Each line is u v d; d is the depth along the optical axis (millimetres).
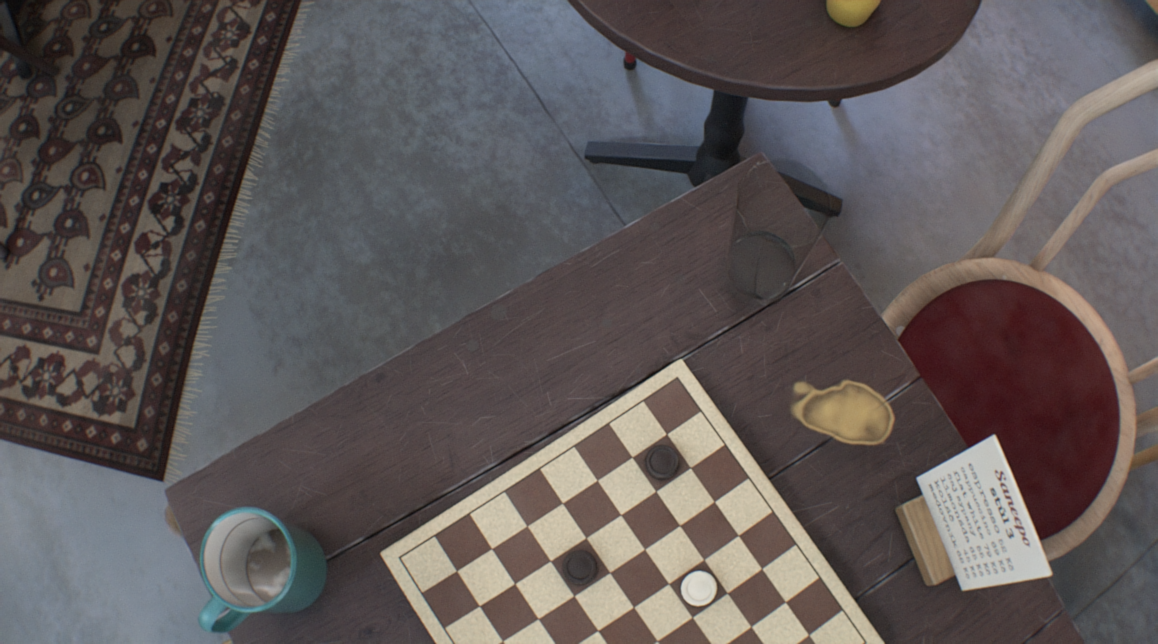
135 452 1532
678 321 813
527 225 1658
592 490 755
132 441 1539
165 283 1639
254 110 1757
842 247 1628
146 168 1725
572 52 1779
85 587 1453
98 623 1431
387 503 767
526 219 1662
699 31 914
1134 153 1683
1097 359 1045
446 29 1808
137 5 1874
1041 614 713
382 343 1593
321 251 1655
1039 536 982
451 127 1731
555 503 752
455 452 780
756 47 906
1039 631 709
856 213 1650
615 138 1712
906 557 737
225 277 1644
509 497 755
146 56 1821
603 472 759
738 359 800
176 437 1545
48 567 1465
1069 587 1407
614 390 794
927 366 1048
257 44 1813
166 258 1656
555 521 747
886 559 738
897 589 729
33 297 1640
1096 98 877
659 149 1617
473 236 1654
